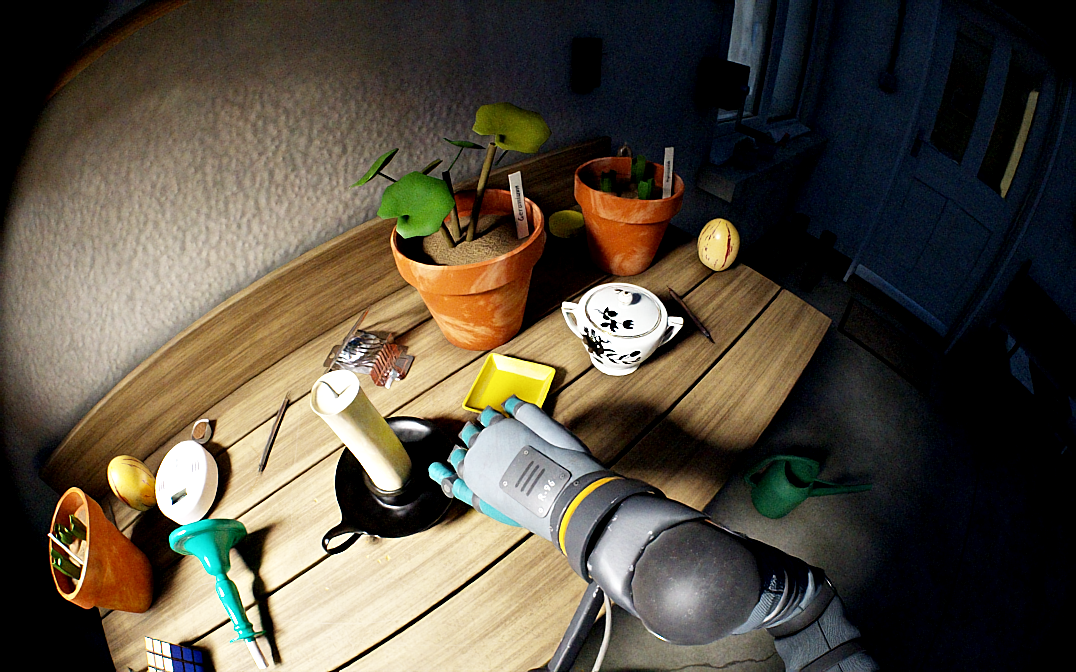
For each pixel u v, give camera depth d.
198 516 0.306
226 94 0.270
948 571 0.864
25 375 0.135
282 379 0.476
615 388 0.486
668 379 0.496
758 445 1.348
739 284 0.632
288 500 0.360
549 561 0.344
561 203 0.758
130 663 0.128
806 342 0.543
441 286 0.397
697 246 0.643
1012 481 1.041
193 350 0.374
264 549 0.314
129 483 0.259
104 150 0.171
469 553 0.346
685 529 0.160
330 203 0.463
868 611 0.859
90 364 0.248
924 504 1.093
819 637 0.221
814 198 1.966
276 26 0.262
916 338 1.752
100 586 0.129
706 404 0.469
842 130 1.603
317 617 0.277
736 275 0.648
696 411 0.463
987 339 1.290
